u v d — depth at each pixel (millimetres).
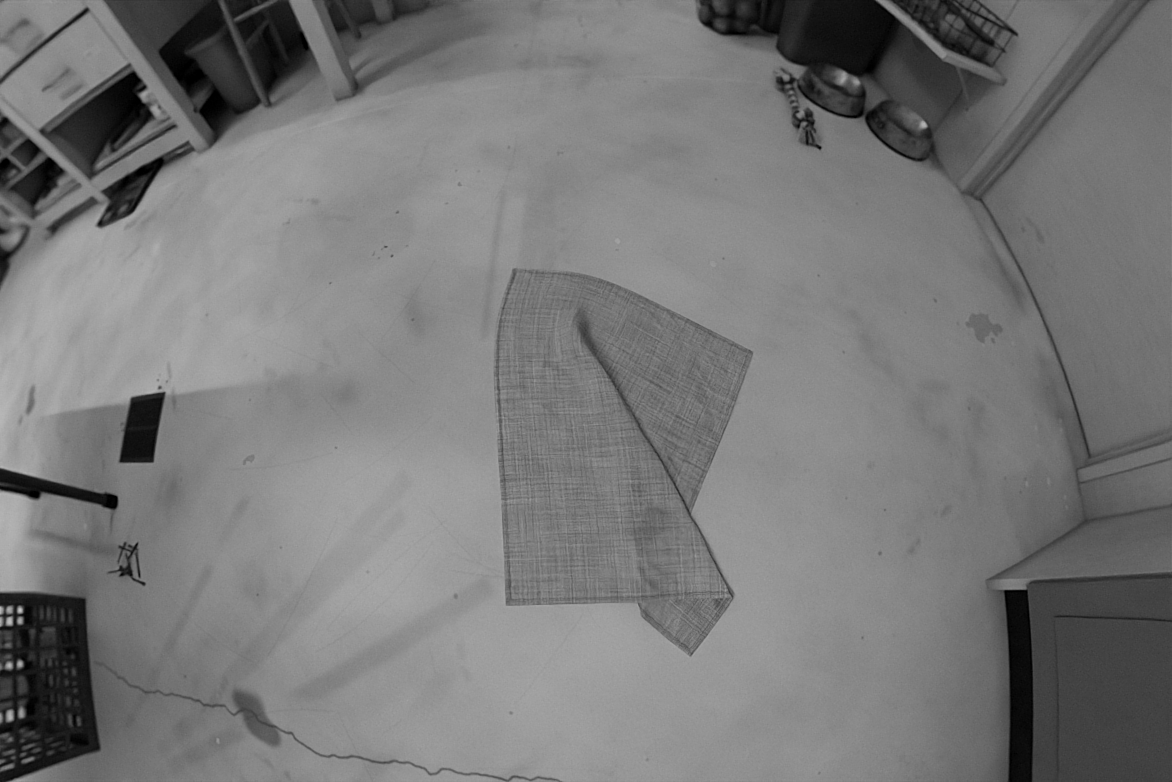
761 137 829
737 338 643
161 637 444
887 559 513
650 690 464
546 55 959
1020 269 723
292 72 1038
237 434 586
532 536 538
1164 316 348
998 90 580
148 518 521
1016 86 527
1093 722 211
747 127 842
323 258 712
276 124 911
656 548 529
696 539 527
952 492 544
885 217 752
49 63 412
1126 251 411
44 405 598
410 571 519
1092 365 532
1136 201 364
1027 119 543
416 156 808
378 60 1002
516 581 517
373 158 814
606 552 531
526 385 615
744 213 739
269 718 420
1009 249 745
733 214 737
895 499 546
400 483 564
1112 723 187
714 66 946
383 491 559
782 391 611
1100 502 466
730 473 568
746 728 438
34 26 325
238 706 420
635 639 490
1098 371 517
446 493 560
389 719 440
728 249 707
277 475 563
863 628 479
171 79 675
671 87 896
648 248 705
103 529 502
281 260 716
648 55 959
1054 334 635
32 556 453
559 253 702
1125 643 205
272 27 878
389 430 592
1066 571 341
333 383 619
